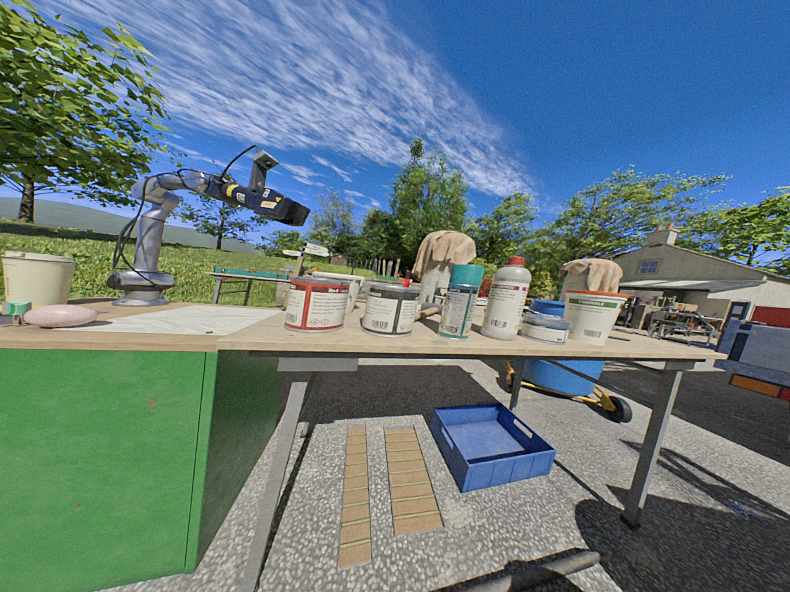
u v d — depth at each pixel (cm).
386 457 76.2
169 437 38.2
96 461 36.0
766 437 117.3
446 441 78.6
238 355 45.4
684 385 186.9
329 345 28.6
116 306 55.9
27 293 46.2
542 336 43.8
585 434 102.2
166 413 37.5
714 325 663.9
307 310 31.7
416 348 31.8
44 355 32.3
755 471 89.9
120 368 34.9
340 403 105.4
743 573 53.3
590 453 89.7
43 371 32.6
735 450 102.7
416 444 83.6
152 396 36.6
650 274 1041.0
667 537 59.8
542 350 38.1
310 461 71.3
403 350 31.4
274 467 35.9
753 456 99.6
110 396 35.1
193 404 38.3
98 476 36.4
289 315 32.5
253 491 59.9
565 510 64.3
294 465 69.2
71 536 36.8
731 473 87.2
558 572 48.1
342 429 87.8
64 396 33.7
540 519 60.9
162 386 36.7
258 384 58.8
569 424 109.0
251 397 55.7
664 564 53.3
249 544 48.4
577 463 83.4
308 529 52.5
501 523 58.7
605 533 59.0
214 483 44.7
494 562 50.0
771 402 169.6
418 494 63.8
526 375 144.5
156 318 49.1
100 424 35.4
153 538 40.1
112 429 35.9
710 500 73.3
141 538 39.6
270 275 183.7
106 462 36.4
